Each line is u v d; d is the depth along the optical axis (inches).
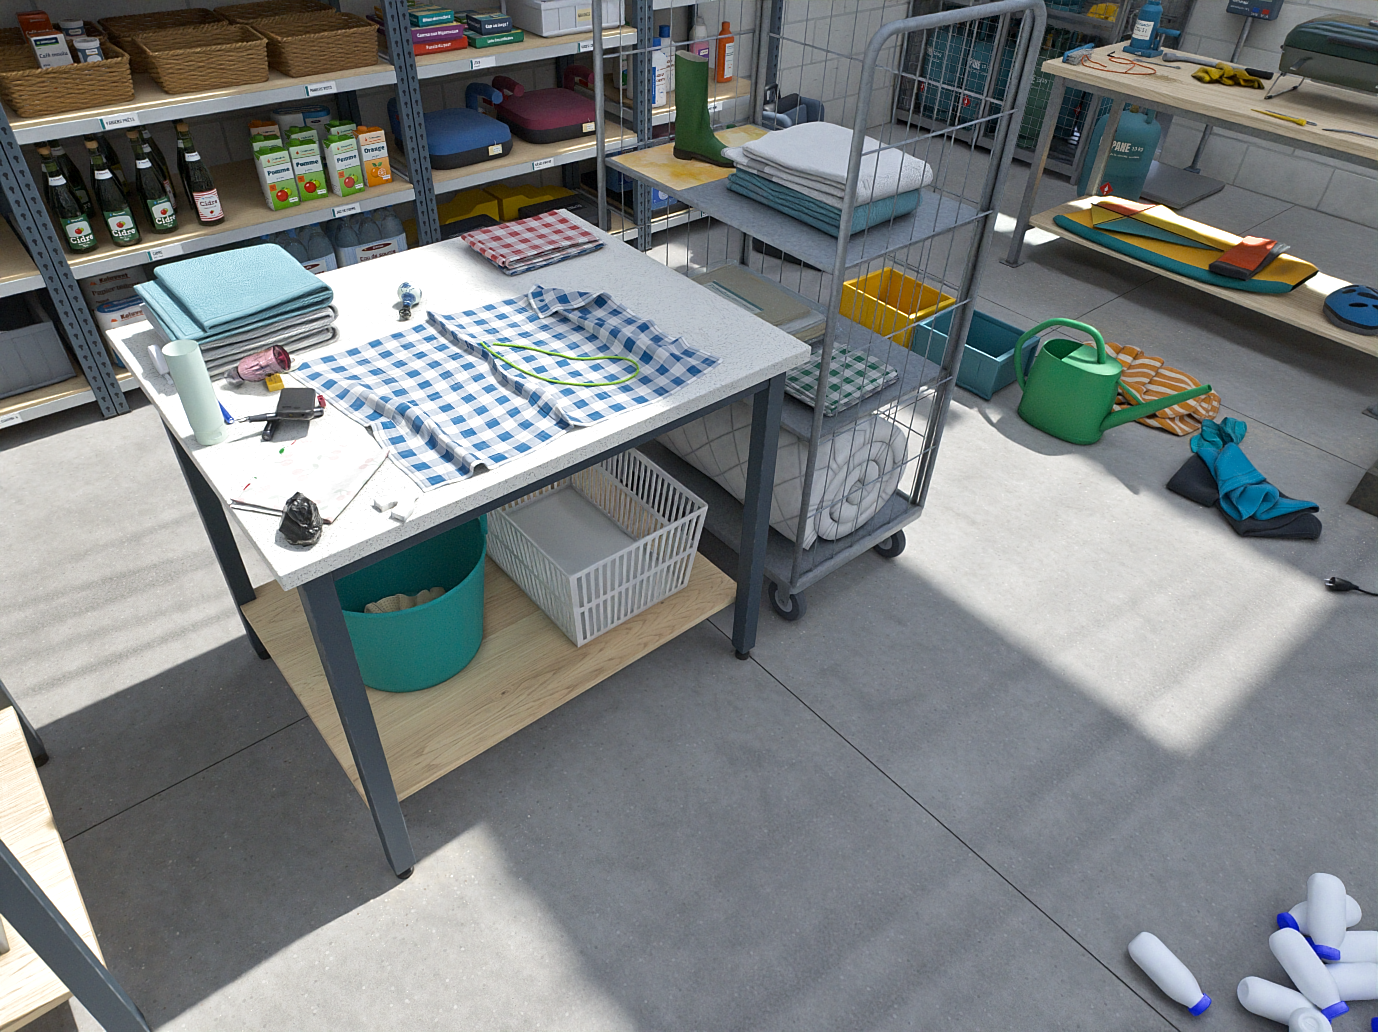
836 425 81.94
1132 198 181.80
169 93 109.37
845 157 75.50
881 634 95.91
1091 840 78.35
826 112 213.74
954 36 212.95
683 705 87.93
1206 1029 66.90
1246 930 72.72
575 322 71.56
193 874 73.34
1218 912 73.79
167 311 63.38
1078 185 186.55
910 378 88.56
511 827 77.45
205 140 133.63
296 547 51.15
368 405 61.61
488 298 74.69
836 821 78.92
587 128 149.32
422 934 70.28
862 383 80.15
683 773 82.10
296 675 79.16
